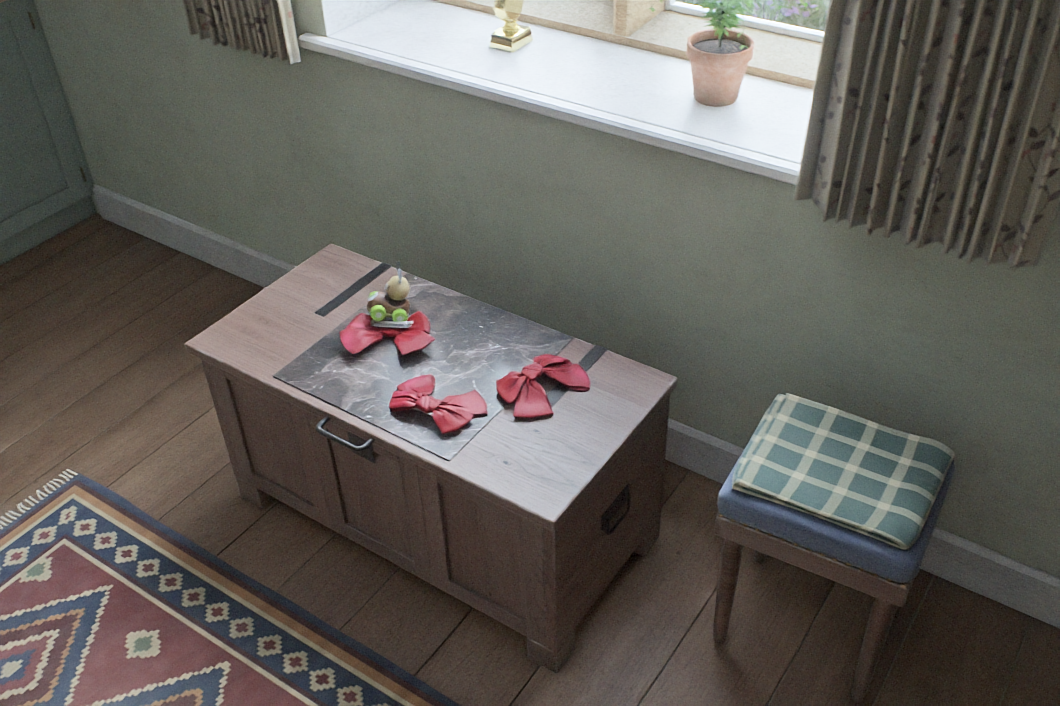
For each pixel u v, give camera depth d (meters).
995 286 1.796
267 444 2.235
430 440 1.894
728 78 2.016
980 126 1.554
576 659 2.076
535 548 1.847
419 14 2.483
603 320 2.386
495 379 2.021
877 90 1.585
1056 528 1.994
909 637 2.095
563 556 1.862
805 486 1.795
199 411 2.681
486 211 2.410
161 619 2.167
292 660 2.081
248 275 3.116
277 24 2.288
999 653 2.061
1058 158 1.523
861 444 1.872
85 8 2.874
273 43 2.338
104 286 3.130
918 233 1.702
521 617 2.018
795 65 2.133
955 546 2.139
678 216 2.102
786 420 1.921
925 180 1.624
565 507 1.764
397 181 2.529
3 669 2.082
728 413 2.321
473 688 2.031
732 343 2.204
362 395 1.995
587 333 2.440
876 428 1.898
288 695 2.019
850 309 1.990
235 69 2.648
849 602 2.165
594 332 2.424
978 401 1.940
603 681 2.035
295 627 2.142
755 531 1.834
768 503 1.797
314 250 2.881
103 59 2.959
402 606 2.187
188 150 2.965
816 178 1.789
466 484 1.824
